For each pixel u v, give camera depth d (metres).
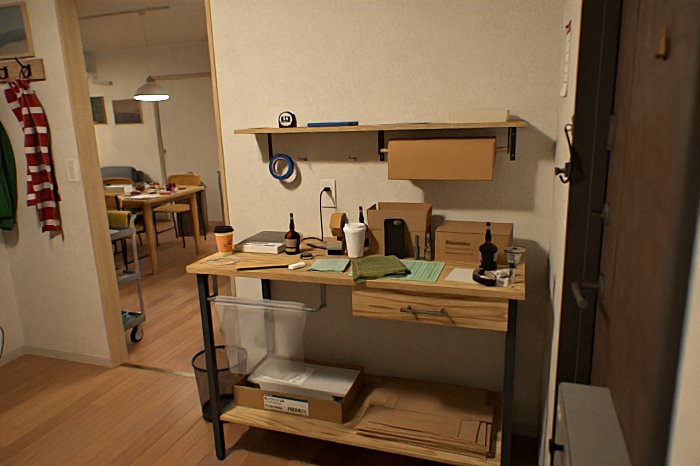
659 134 0.683
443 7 1.878
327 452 2.101
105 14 4.691
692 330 0.339
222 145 2.323
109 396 2.594
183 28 5.546
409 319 1.631
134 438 2.240
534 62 1.820
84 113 2.616
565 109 1.473
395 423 1.862
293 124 2.065
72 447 2.192
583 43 1.045
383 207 2.065
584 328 1.165
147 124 7.087
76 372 2.860
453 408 1.943
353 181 2.154
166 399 2.547
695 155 0.328
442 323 1.597
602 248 1.102
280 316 2.438
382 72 2.008
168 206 5.880
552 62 1.801
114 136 7.325
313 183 2.218
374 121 2.064
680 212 0.339
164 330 3.398
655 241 0.679
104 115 7.274
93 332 2.888
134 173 7.074
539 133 1.869
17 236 2.912
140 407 2.484
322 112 2.129
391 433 1.834
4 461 2.116
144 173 7.300
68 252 2.807
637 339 0.753
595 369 1.121
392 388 2.107
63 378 2.797
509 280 1.555
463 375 2.193
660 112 0.684
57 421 2.390
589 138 1.082
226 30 2.187
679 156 0.344
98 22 5.064
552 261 1.724
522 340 2.071
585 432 0.829
